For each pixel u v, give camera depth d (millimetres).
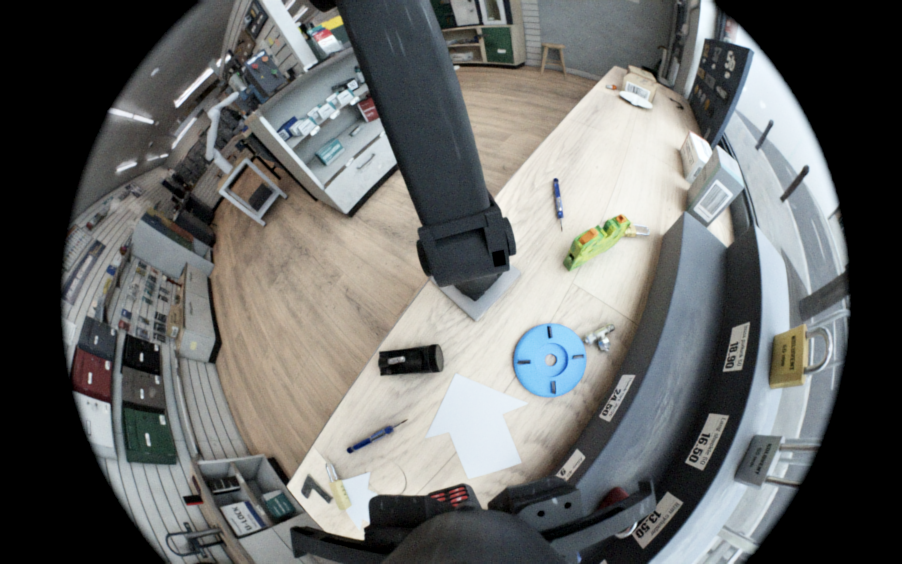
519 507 64
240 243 1752
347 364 1002
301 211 1543
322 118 808
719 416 91
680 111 367
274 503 595
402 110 97
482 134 1379
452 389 263
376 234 1229
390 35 61
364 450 255
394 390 277
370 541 55
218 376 1225
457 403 256
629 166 319
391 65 76
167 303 1033
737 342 107
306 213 1508
